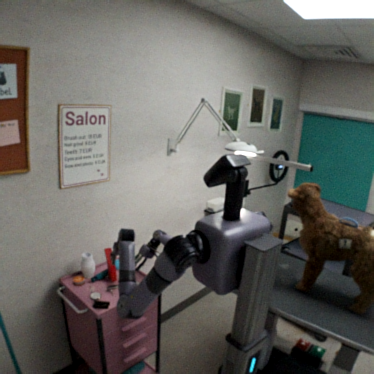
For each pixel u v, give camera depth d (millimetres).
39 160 1366
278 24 2133
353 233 1385
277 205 3761
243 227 1057
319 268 1537
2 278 1323
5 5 1044
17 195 1314
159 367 1799
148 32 1664
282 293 1588
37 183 1384
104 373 1415
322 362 2020
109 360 1430
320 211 1510
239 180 1062
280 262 1936
